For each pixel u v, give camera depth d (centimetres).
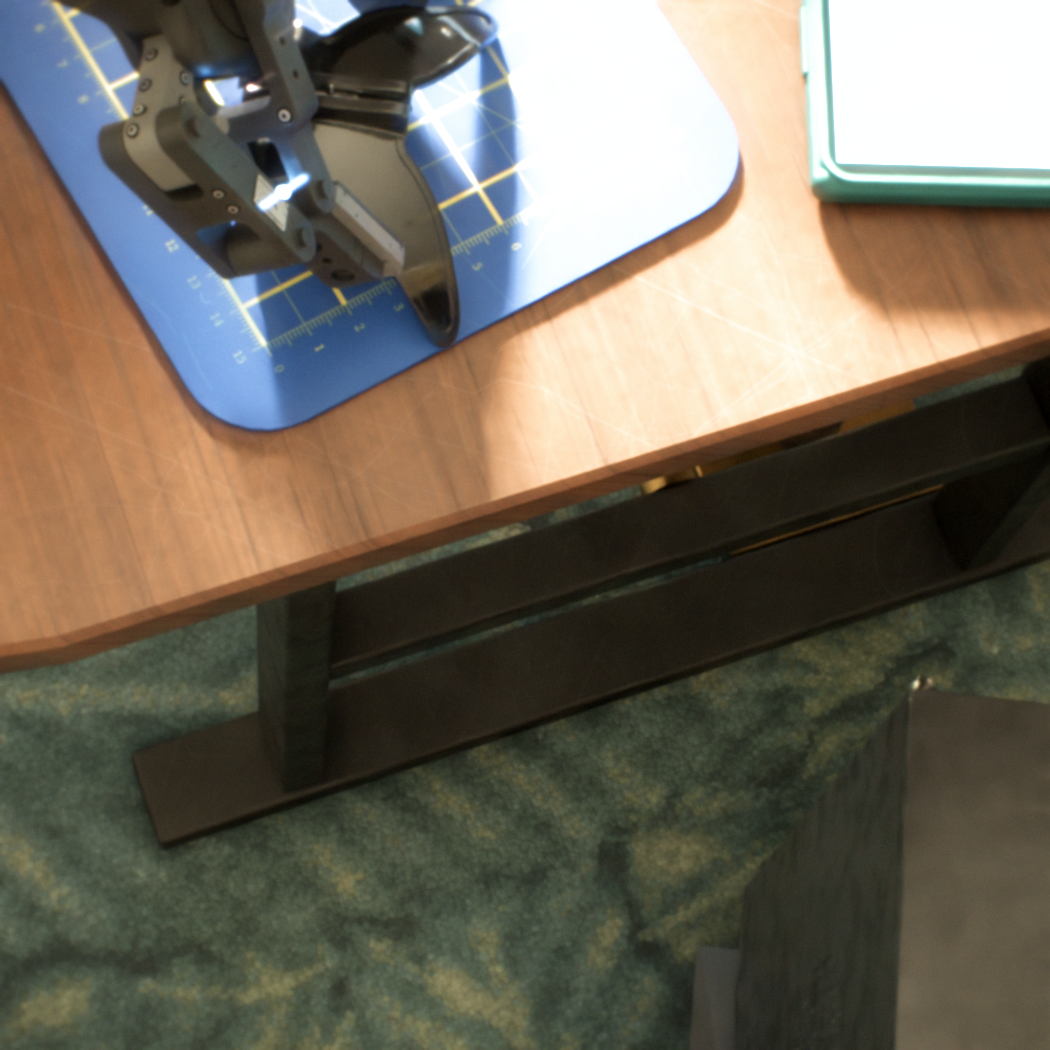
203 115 64.5
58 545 72.8
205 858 161.1
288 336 75.0
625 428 75.4
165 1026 157.8
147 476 73.6
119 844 160.9
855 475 145.8
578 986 160.8
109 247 75.4
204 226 66.6
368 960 160.1
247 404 74.3
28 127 76.6
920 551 169.2
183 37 64.9
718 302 76.9
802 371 76.5
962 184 77.2
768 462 145.6
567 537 143.1
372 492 74.1
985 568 169.3
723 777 165.7
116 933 159.2
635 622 166.0
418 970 160.2
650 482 144.8
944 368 77.1
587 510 170.3
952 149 77.5
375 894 161.4
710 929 162.6
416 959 160.4
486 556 142.4
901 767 118.5
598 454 75.1
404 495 74.2
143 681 164.2
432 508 74.1
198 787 160.2
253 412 74.2
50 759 162.1
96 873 160.2
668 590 166.8
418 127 77.4
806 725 167.2
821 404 76.3
